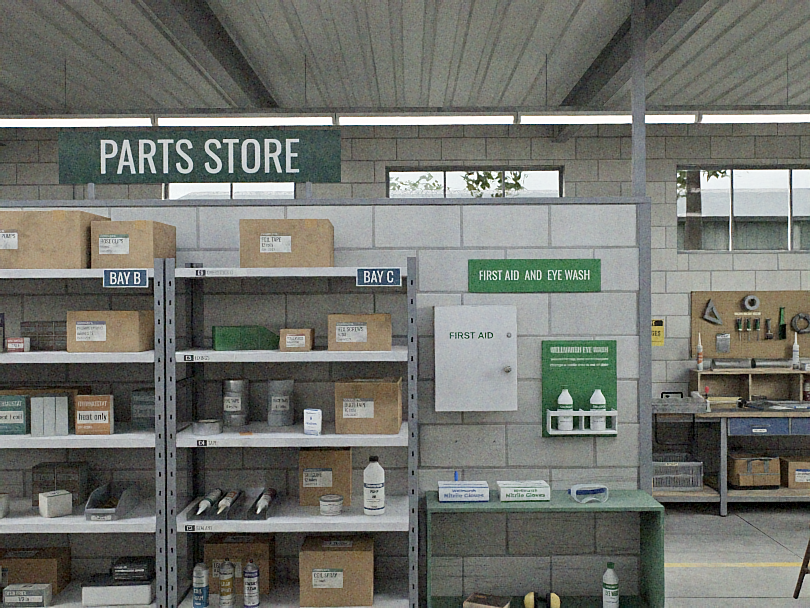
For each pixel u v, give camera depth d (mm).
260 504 3273
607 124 7011
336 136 3610
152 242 3217
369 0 4288
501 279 3564
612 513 3576
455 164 7016
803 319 6999
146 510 3334
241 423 3430
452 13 4492
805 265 7013
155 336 3135
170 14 3792
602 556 3579
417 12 4473
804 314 6967
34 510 3344
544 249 3570
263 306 3574
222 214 3573
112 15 4526
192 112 5297
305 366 3575
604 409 3498
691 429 6958
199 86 6013
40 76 5766
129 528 3140
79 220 3189
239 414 3426
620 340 3571
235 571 3389
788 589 4747
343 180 7018
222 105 6610
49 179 7024
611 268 3569
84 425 3225
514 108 5292
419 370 3575
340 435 3186
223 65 4917
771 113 5270
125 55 5280
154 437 3163
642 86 3589
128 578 3279
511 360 3419
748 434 6297
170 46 5054
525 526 3577
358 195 7018
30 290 3576
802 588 4762
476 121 5285
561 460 3575
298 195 7020
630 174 7013
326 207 3570
